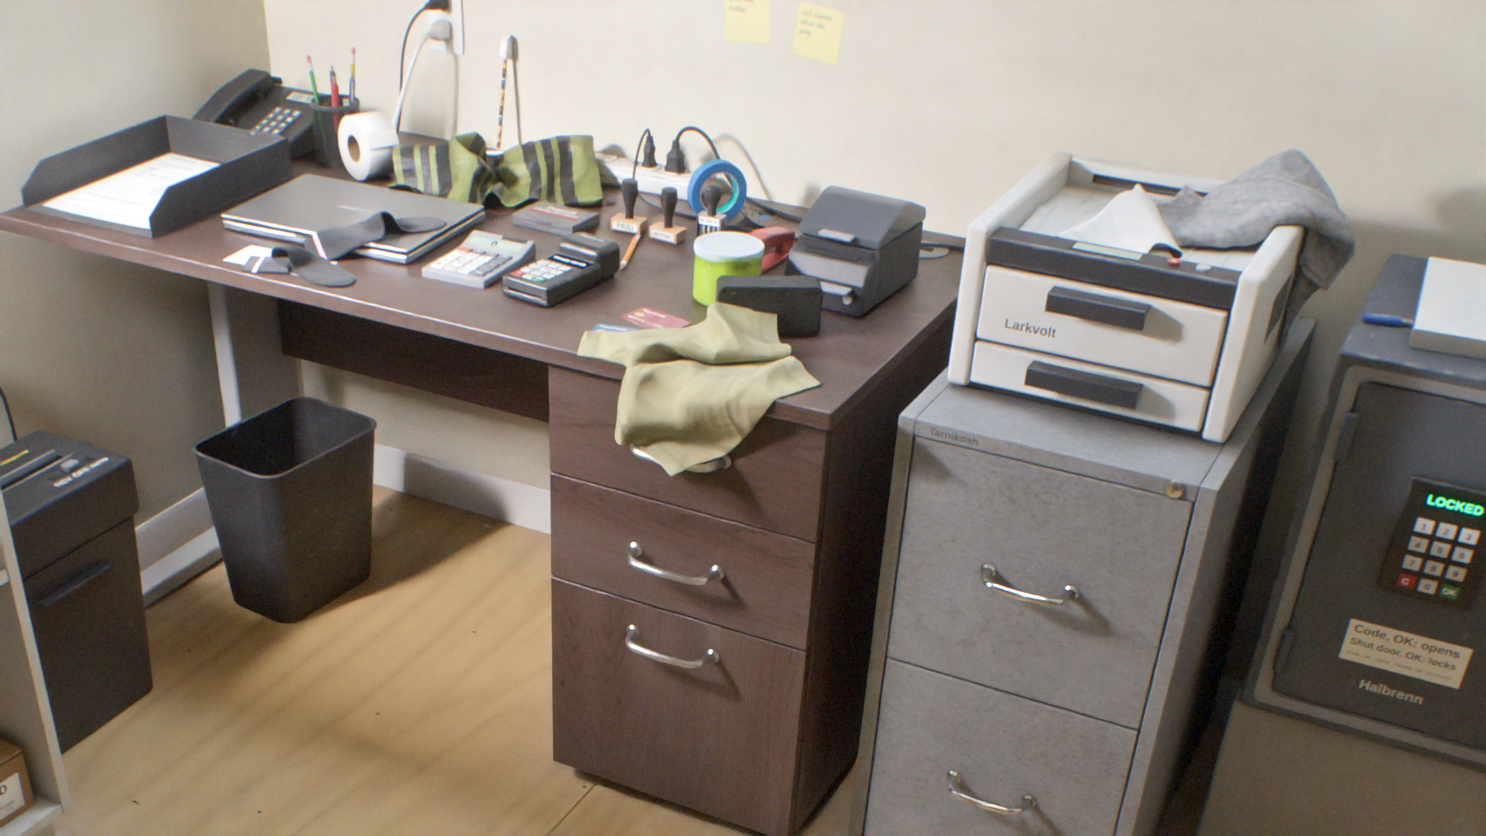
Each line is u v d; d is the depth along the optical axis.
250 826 2.564
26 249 2.699
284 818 2.581
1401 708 2.234
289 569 2.956
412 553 3.248
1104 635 2.141
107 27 2.709
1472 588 2.097
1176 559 2.040
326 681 2.886
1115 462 2.024
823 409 2.082
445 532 3.318
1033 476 2.075
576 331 2.267
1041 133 2.474
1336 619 2.214
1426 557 2.104
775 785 2.461
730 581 2.308
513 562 3.228
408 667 2.926
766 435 2.159
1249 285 1.941
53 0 2.599
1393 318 2.095
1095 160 2.286
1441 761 2.255
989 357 2.138
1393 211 2.301
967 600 2.212
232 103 2.864
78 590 2.603
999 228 2.087
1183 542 2.026
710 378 2.142
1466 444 2.022
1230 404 2.024
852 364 2.195
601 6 2.702
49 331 2.794
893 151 2.595
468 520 3.360
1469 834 2.289
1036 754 2.285
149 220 2.505
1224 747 2.401
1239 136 2.346
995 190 2.550
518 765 2.702
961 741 2.334
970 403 2.152
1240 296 1.952
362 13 2.922
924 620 2.260
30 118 2.628
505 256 2.447
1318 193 2.117
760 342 2.221
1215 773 2.431
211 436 2.940
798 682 2.342
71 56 2.662
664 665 2.444
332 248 2.467
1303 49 2.252
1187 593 2.056
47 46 2.615
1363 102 2.250
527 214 2.591
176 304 3.042
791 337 2.264
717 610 2.345
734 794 2.510
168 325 3.040
